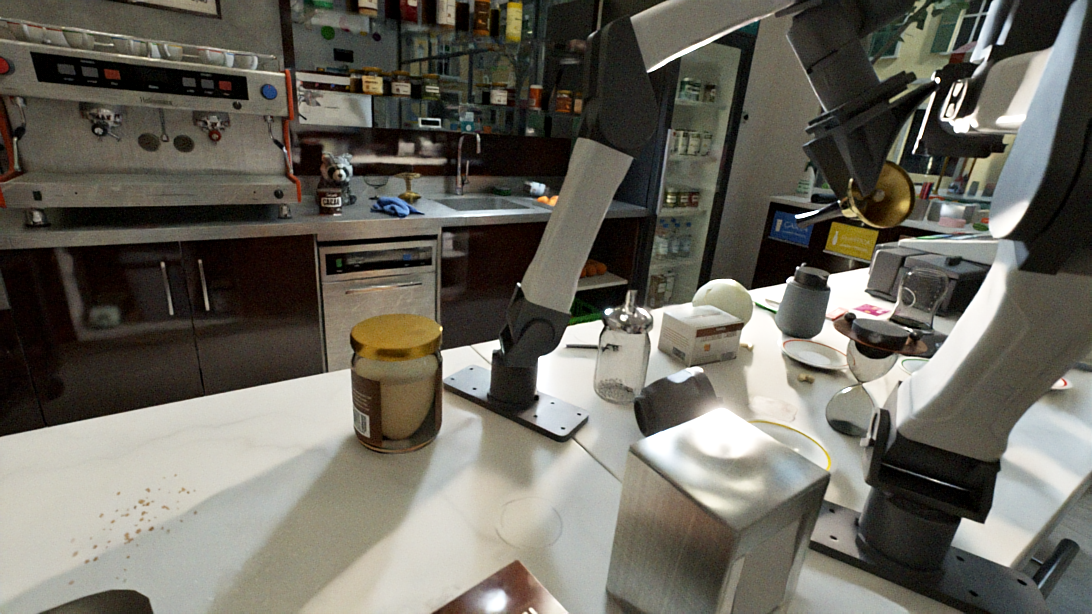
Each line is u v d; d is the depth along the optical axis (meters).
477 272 2.126
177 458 0.512
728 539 0.291
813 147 0.609
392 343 0.509
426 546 0.431
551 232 0.576
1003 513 0.529
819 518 0.484
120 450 0.518
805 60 0.563
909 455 0.418
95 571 0.388
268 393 0.639
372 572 0.403
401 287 1.940
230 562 0.402
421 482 0.506
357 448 0.549
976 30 18.141
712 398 0.559
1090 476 0.610
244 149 1.725
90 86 1.341
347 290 1.827
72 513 0.439
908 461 0.425
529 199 2.518
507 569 0.345
